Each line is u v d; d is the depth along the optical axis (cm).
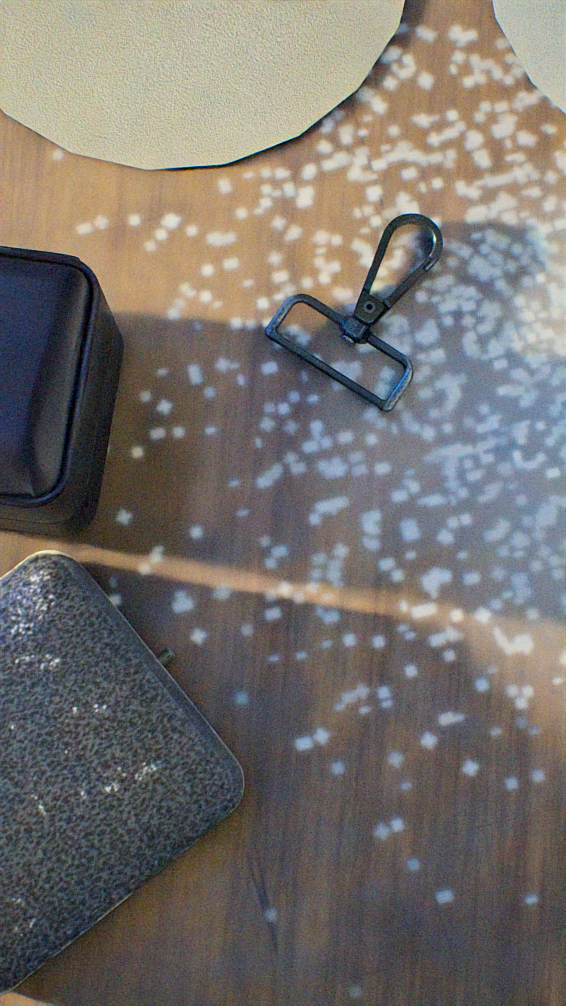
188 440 41.4
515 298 41.9
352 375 41.6
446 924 39.2
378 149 42.7
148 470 41.2
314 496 41.1
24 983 39.1
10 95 42.9
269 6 43.3
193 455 41.3
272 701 40.2
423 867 39.5
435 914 39.3
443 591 40.6
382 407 41.0
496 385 41.5
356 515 41.0
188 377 41.6
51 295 36.2
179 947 39.2
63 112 42.8
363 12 43.2
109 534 40.9
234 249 42.2
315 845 39.6
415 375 41.6
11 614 38.7
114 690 38.3
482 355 41.6
